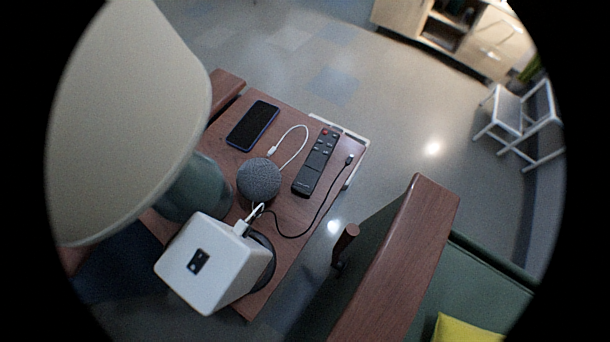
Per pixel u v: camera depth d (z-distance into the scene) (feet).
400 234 1.248
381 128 4.067
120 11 0.294
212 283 0.659
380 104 4.333
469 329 1.211
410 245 1.219
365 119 4.154
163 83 0.420
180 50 0.493
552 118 2.556
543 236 2.552
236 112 1.744
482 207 3.382
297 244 1.305
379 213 1.971
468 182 3.591
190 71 0.525
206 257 0.676
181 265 0.680
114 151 0.352
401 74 4.768
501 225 3.231
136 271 1.773
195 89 0.538
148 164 0.429
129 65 0.333
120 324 2.525
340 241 1.630
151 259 1.918
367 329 1.025
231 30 5.537
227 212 1.359
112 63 0.301
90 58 0.263
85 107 0.280
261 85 4.535
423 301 1.539
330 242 3.167
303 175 1.436
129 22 0.318
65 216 0.333
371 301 1.089
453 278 1.615
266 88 4.494
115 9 0.284
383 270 1.160
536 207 2.984
